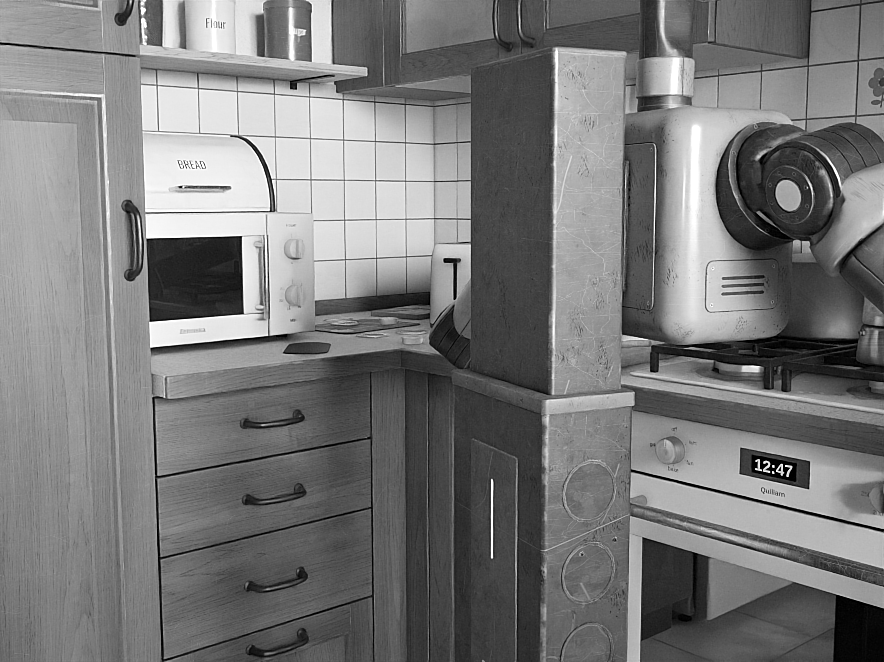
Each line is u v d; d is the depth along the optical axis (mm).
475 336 1207
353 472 2019
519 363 1117
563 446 1060
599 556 1094
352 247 2676
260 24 2474
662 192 1065
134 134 1671
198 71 2329
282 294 2113
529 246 1085
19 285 1574
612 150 1065
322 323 2444
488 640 1180
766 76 2064
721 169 1053
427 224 2834
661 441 1590
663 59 1160
